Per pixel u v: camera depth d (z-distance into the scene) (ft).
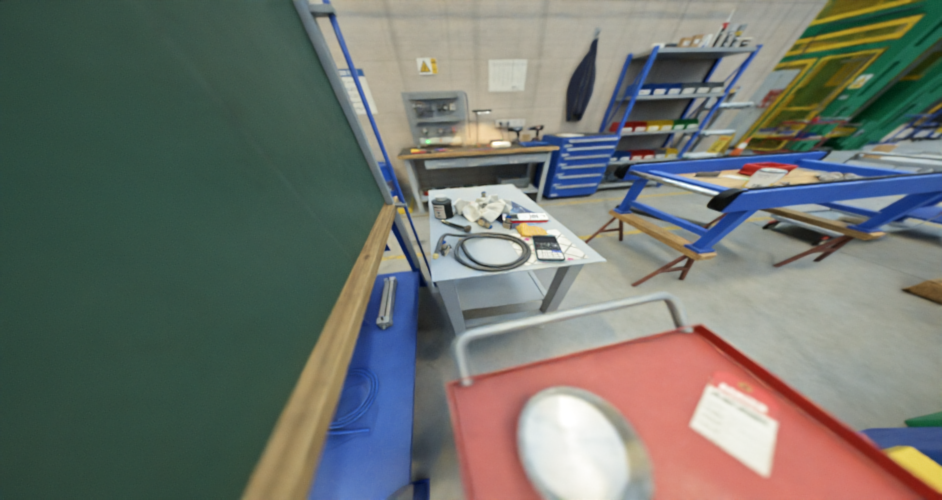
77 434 0.435
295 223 1.177
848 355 3.448
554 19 6.424
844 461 0.847
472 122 8.276
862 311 4.150
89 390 0.458
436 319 4.338
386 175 8.363
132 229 0.567
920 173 3.228
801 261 5.503
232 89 0.953
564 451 0.875
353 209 1.959
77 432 0.435
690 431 0.941
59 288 0.447
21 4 0.469
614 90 8.114
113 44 0.602
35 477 0.387
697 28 7.083
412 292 4.119
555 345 3.769
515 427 0.974
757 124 17.634
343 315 1.397
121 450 0.482
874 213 4.269
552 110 8.367
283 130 1.232
